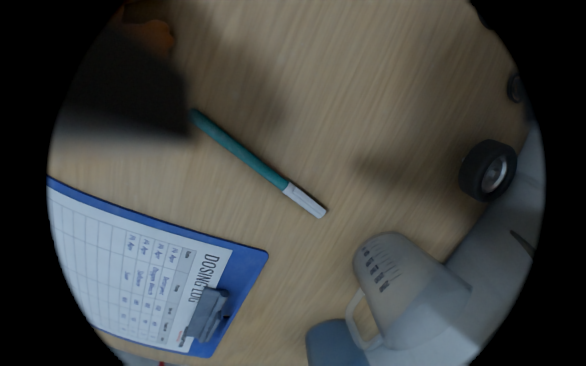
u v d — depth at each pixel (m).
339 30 0.152
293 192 0.187
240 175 0.186
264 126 0.172
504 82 0.191
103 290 0.209
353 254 0.250
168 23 0.131
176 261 0.208
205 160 0.175
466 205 0.252
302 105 0.170
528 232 0.208
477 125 0.206
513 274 0.210
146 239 0.192
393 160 0.206
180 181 0.179
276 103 0.167
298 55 0.155
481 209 0.261
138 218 0.183
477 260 0.259
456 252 0.290
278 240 0.223
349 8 0.146
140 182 0.173
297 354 0.330
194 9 0.130
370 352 0.366
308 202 0.192
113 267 0.199
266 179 0.192
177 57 0.141
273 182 0.183
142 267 0.204
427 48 0.166
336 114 0.178
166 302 0.230
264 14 0.140
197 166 0.176
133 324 0.239
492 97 0.196
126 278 0.207
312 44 0.153
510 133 0.219
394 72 0.171
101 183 0.167
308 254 0.238
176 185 0.180
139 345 0.265
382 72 0.170
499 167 0.188
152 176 0.173
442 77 0.179
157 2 0.123
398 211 0.234
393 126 0.191
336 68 0.163
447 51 0.170
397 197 0.226
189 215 0.194
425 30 0.160
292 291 0.259
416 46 0.164
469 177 0.186
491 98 0.196
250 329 0.280
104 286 0.207
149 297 0.223
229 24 0.138
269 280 0.245
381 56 0.164
